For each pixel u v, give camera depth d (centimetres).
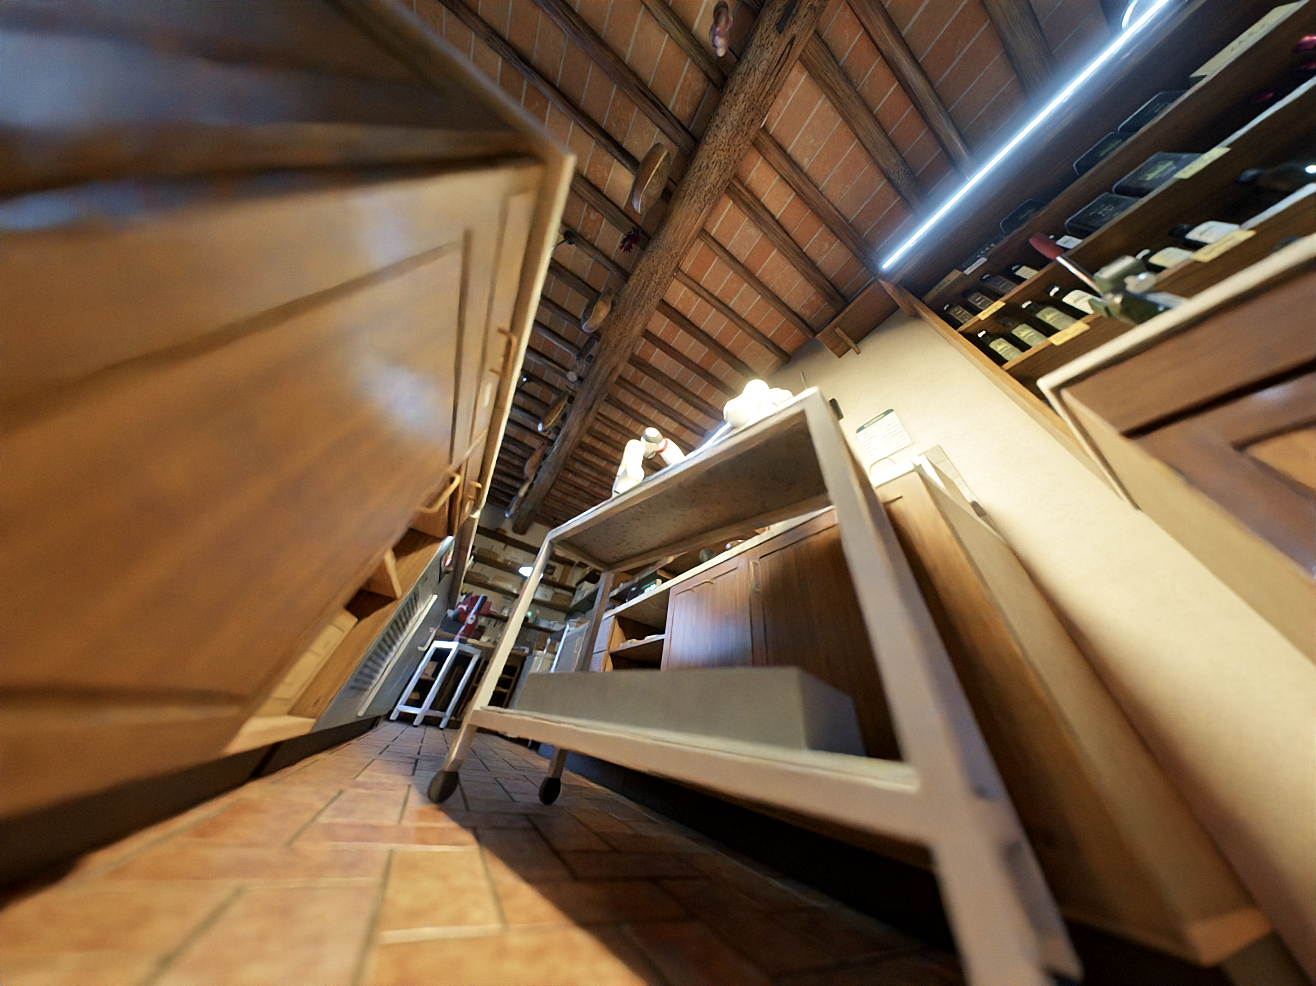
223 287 18.2
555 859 60.9
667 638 146.1
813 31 154.4
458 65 41.4
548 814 89.7
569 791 125.8
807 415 65.0
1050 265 108.0
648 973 35.4
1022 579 85.6
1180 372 49.8
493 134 38.7
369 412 36.4
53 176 13.2
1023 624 62.1
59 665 19.8
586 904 47.2
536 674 92.8
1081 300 98.6
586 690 74.0
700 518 111.4
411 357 38.8
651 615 208.5
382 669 129.4
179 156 16.1
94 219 13.4
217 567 27.3
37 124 13.0
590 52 168.2
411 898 41.4
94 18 16.9
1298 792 55.7
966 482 121.3
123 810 41.2
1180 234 87.2
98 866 37.1
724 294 255.1
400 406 41.8
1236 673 64.5
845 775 31.3
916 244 158.0
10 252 11.7
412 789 90.9
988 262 132.4
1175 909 35.9
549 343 308.3
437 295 37.6
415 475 57.6
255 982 26.6
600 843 73.8
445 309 40.6
